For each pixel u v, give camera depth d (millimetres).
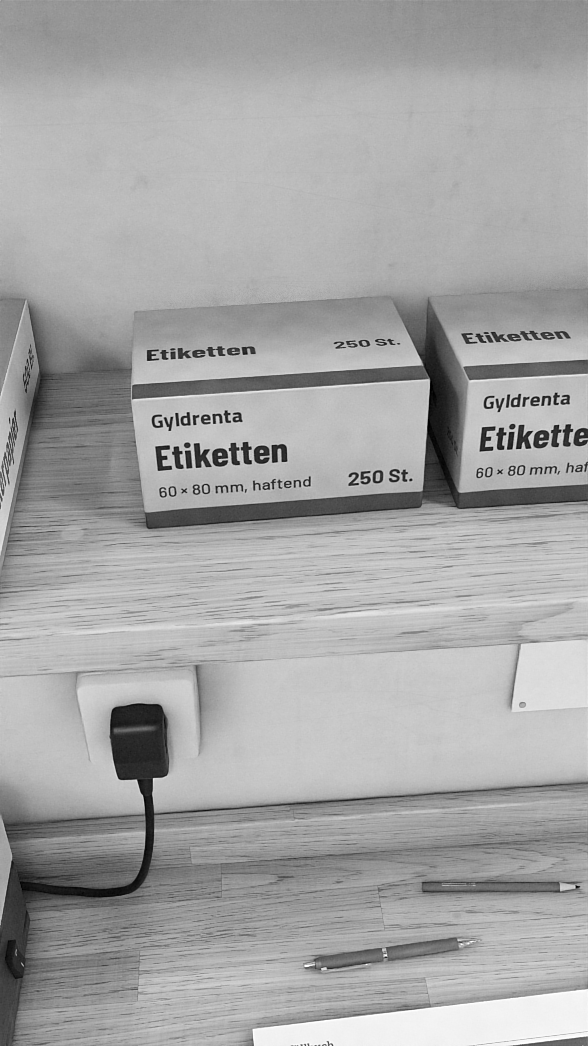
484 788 880
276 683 789
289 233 587
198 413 456
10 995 751
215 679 782
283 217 581
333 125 554
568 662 793
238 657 445
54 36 519
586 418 474
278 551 473
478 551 471
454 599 443
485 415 469
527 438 478
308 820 856
